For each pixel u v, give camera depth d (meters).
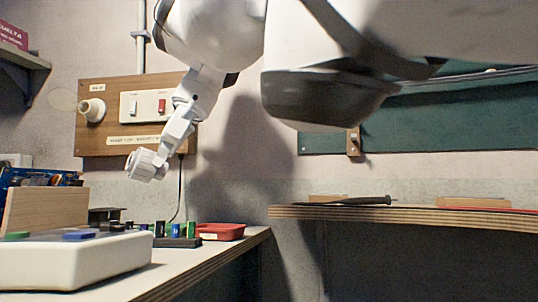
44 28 1.016
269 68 0.261
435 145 0.692
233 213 0.795
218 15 0.277
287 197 0.765
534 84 0.667
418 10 0.163
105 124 0.870
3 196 0.592
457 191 0.678
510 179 0.660
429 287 0.671
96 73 0.954
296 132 0.778
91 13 0.981
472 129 0.679
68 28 0.996
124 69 0.931
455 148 0.682
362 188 0.724
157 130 0.827
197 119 0.702
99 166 0.913
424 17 0.165
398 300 0.682
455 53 0.183
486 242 0.657
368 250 0.706
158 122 0.829
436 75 0.709
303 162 0.765
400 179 0.707
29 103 0.988
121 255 0.318
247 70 0.832
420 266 0.678
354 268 0.709
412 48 0.193
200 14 0.281
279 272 0.749
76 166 0.932
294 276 0.740
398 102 0.721
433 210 0.455
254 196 0.786
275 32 0.250
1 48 0.878
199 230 0.539
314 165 0.757
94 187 0.909
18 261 0.296
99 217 0.751
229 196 0.803
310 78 0.228
